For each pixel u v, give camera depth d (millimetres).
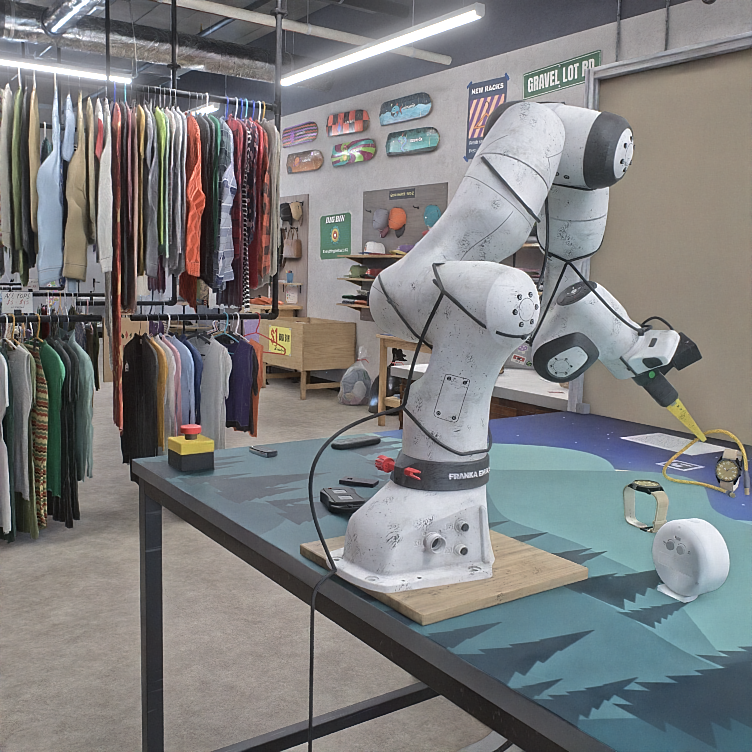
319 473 1577
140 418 4118
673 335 1372
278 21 4288
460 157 6938
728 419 1998
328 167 8670
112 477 4971
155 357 3899
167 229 3899
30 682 2520
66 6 6266
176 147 3896
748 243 1934
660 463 1738
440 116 7127
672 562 1012
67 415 3804
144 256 3937
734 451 1515
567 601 989
